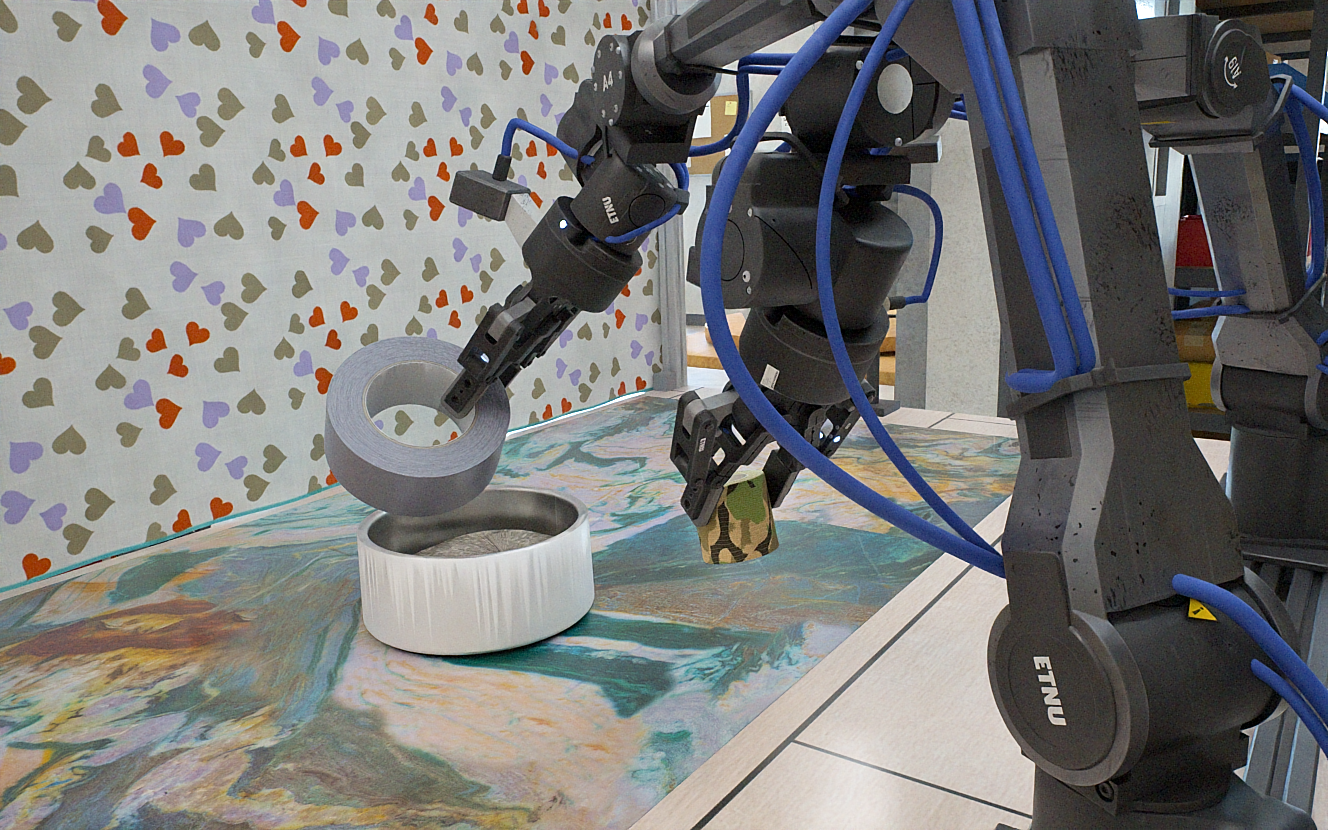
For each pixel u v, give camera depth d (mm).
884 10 372
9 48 845
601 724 629
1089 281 330
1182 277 2787
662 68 595
